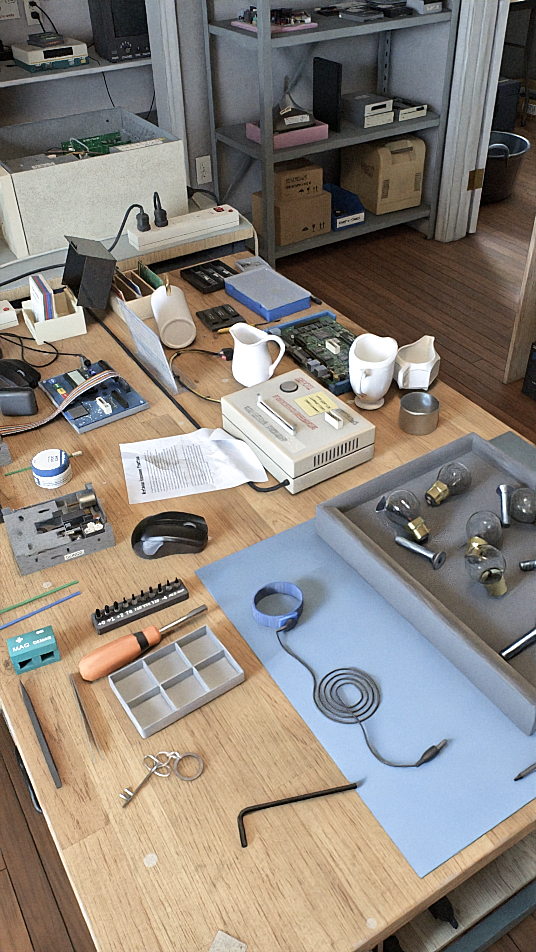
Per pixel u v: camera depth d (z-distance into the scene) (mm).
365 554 963
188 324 1430
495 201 4005
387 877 709
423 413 1272
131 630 940
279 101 3089
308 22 2910
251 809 757
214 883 709
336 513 1016
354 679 872
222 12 3097
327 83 3155
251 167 3534
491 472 1100
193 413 1294
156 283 1565
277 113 3066
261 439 1140
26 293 1615
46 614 963
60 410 1276
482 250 3584
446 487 1037
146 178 1760
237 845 735
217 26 2982
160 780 788
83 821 757
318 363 1349
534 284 2492
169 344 1447
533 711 786
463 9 3086
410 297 3239
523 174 4363
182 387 1357
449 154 3430
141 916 689
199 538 1028
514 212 3931
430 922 1155
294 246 3309
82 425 1252
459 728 822
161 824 753
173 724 838
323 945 667
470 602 915
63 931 1380
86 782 789
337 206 3609
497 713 835
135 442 1235
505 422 2534
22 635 895
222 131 3276
